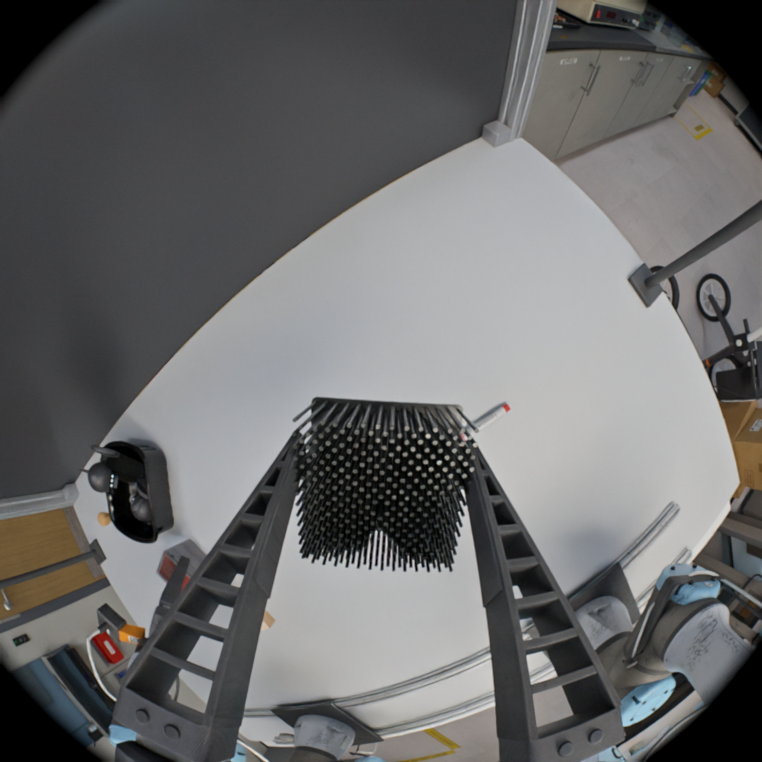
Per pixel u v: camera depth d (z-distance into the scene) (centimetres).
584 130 91.9
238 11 9.7
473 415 39.1
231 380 45.1
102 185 16.5
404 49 20.5
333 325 43.2
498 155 41.8
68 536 116.6
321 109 24.9
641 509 33.0
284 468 11.5
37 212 12.6
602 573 32.6
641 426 34.5
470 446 12.9
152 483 40.9
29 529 88.9
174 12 6.8
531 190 40.4
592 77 54.9
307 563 40.6
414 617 37.3
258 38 13.3
